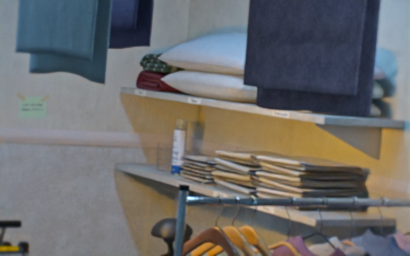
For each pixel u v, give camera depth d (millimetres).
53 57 2136
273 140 4519
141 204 5126
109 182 5038
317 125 3801
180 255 3072
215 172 4311
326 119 3676
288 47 2119
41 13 2115
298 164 3850
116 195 5060
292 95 2163
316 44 2044
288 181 3923
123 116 5042
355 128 3879
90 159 4982
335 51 1992
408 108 3824
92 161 4988
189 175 4533
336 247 3395
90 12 1927
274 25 2162
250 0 2242
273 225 4495
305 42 2071
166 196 5185
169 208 5198
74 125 4930
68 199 4949
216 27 4937
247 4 4727
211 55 4330
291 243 3412
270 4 2179
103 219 5040
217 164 4350
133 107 5062
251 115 4666
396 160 3867
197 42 4508
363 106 1973
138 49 5047
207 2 5013
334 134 3838
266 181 4011
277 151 4492
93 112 4969
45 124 4864
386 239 3377
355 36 1945
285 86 2121
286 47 2124
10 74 4767
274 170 4004
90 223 5011
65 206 4945
